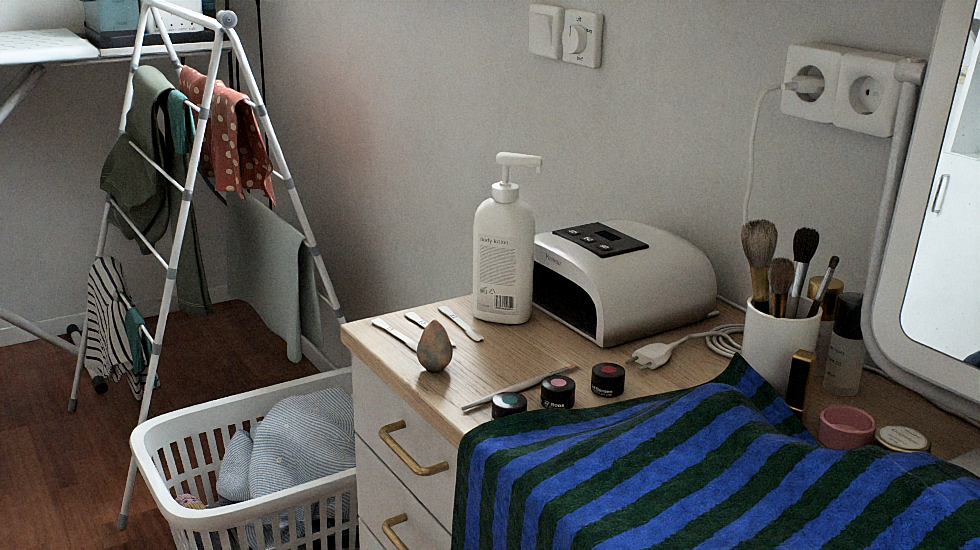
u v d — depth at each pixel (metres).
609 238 1.143
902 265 0.830
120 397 2.461
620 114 1.333
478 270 1.112
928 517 0.668
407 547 1.107
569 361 1.042
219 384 2.536
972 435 0.909
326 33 2.159
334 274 2.408
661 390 0.984
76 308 2.811
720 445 0.802
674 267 1.111
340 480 1.686
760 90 1.108
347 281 2.341
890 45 0.952
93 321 2.283
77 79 2.599
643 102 1.287
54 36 2.339
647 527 0.753
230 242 2.383
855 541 0.685
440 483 0.992
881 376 1.021
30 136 2.583
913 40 0.930
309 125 2.359
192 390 2.503
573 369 1.025
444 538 1.011
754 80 1.113
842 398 0.974
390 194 2.032
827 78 0.976
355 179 2.177
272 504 1.622
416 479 1.045
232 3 2.689
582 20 1.339
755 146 1.132
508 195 1.076
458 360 1.040
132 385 2.241
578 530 0.755
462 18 1.644
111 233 2.792
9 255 2.657
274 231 2.102
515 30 1.513
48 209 2.673
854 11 0.980
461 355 1.051
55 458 2.190
